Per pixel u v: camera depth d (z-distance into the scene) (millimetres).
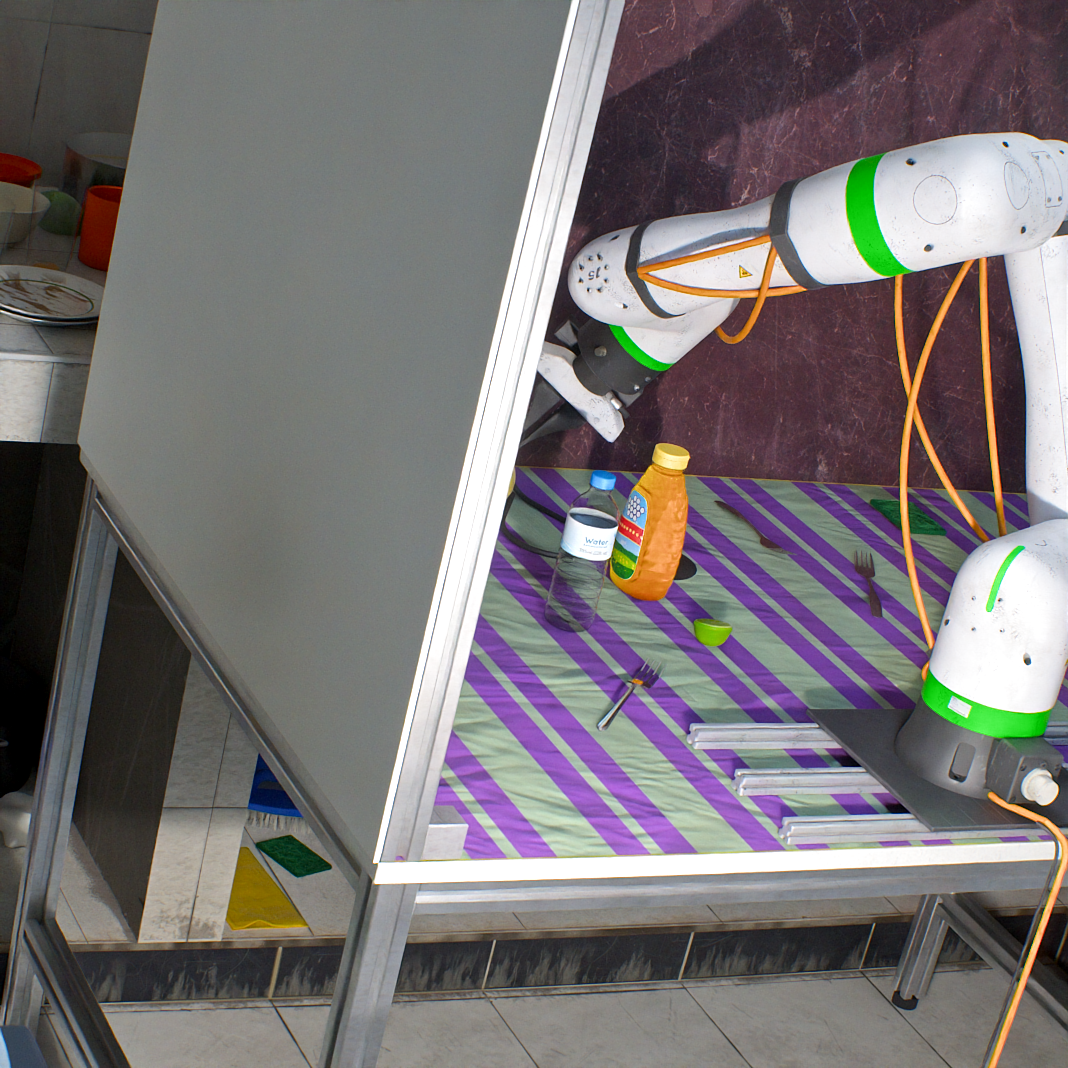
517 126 2077
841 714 2737
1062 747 2857
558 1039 3671
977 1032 3947
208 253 2678
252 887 3669
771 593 3096
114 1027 3438
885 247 2595
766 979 3964
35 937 3187
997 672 2579
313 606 2402
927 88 3334
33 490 3939
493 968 3741
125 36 3700
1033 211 2584
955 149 2547
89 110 3725
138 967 3483
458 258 2162
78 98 3710
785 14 3200
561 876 2364
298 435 2448
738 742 2659
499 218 2099
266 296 2532
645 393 3347
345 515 2345
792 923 3950
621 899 2420
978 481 3645
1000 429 3623
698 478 3425
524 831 2389
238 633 2565
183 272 2742
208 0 2714
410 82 2259
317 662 2390
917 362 3512
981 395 3583
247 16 2611
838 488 3519
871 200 2586
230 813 3440
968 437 3604
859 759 2643
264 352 2531
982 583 2570
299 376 2451
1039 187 2589
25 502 3942
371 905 2307
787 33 3212
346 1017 2348
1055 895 2561
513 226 2077
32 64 3659
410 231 2247
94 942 3438
